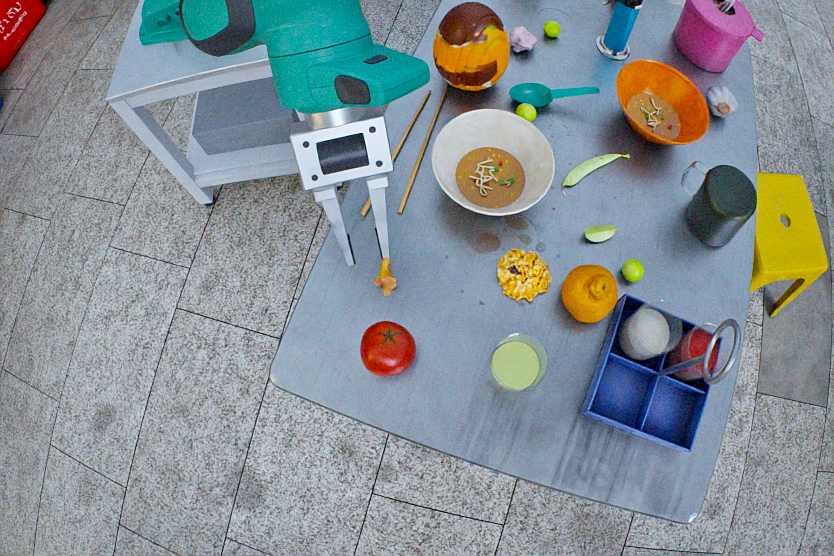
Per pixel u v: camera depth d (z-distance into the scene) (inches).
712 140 26.40
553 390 23.29
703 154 26.16
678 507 20.89
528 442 22.70
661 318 21.68
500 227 25.82
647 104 26.59
